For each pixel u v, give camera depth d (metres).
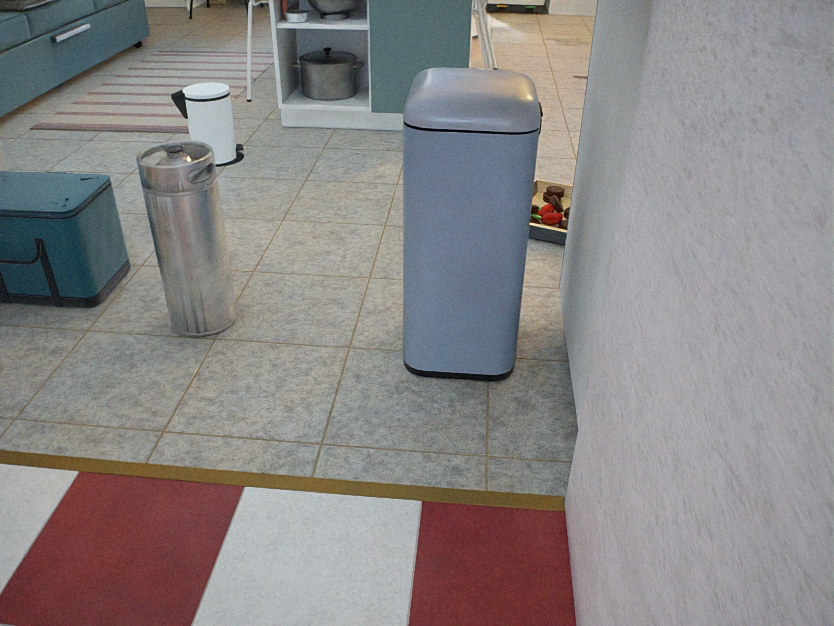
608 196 1.208
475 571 1.186
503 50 4.299
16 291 1.840
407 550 1.221
